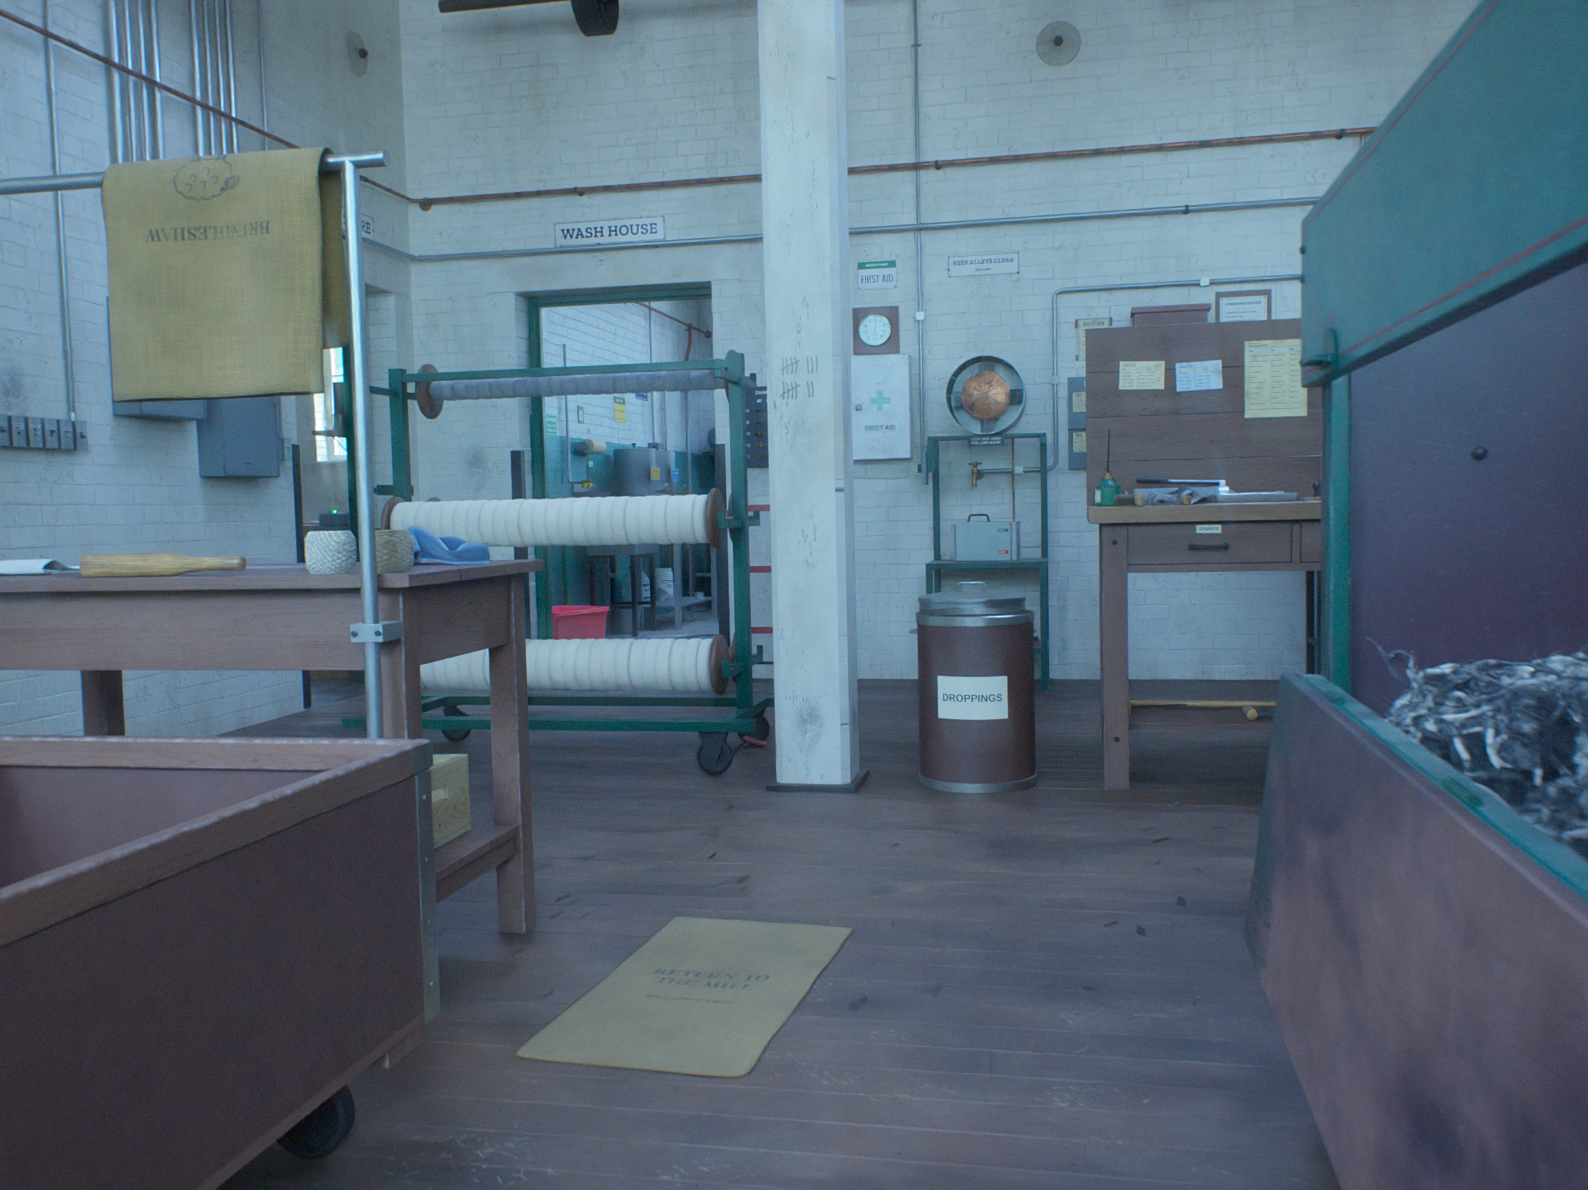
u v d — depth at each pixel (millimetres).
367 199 7081
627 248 7269
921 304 6956
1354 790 1422
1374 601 1929
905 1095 2092
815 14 4197
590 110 7265
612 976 2647
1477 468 1891
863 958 2729
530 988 2601
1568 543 1874
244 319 2325
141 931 1363
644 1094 2118
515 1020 2440
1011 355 6906
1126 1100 2058
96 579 2493
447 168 7448
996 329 6912
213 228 2339
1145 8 6670
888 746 5128
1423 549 1912
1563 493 1871
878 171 6980
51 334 4891
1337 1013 1379
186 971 1430
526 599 7520
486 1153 1936
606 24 6810
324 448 14316
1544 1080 834
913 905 3081
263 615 2482
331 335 2395
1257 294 6646
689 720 4651
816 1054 2256
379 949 1823
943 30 6870
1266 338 4663
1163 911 2995
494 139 7383
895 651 7124
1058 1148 1911
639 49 7190
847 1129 1983
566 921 3023
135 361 2354
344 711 6406
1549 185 932
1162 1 6652
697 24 7119
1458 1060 995
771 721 5800
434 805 2714
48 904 1236
